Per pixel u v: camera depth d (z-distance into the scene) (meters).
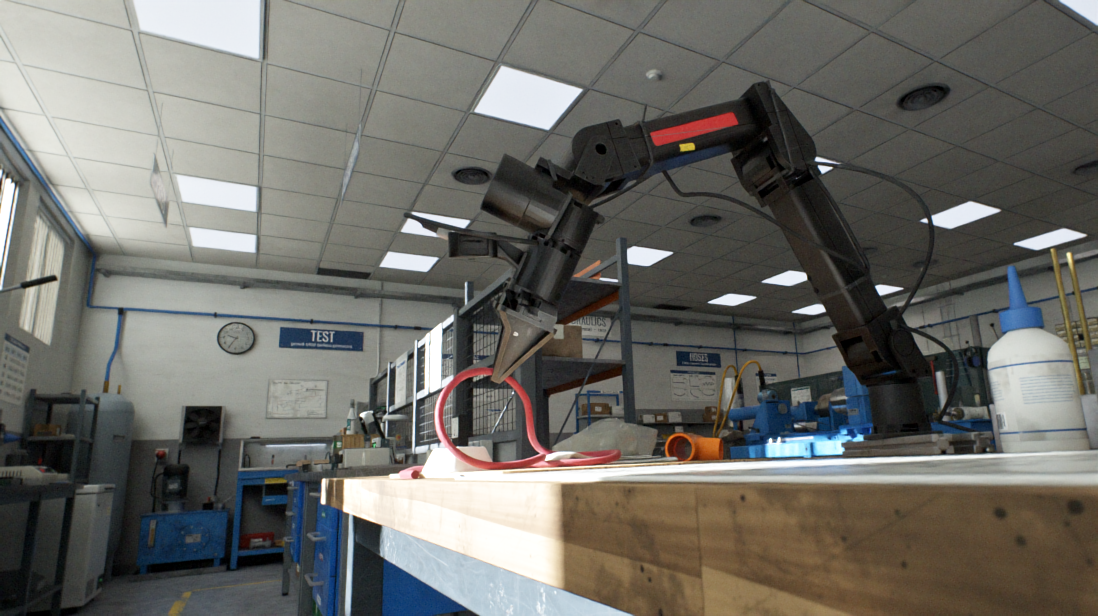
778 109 0.738
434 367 3.371
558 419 8.604
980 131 4.724
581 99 4.076
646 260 7.410
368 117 4.175
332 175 4.962
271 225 5.898
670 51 3.637
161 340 6.527
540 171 0.631
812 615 0.134
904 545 0.117
